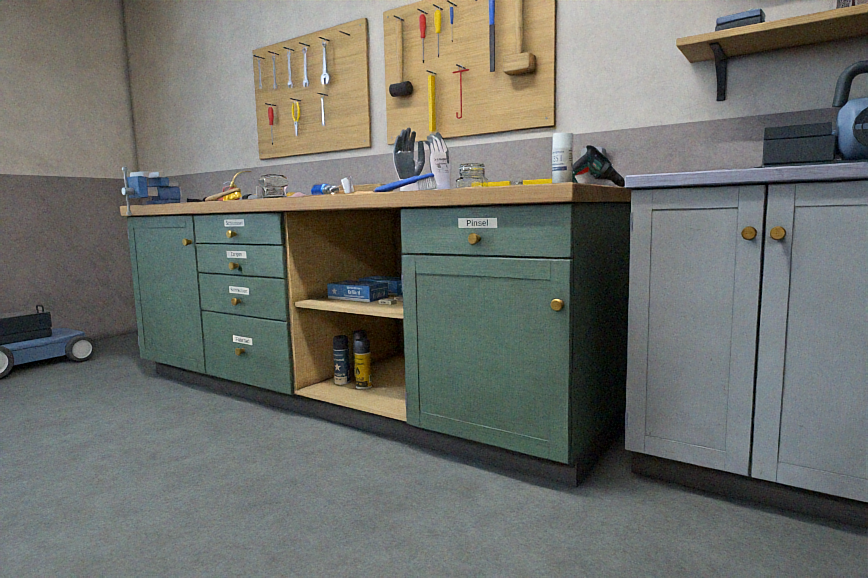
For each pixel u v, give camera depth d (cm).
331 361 232.6
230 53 318.0
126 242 387.2
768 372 137.2
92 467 179.5
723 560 125.1
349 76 267.0
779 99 172.0
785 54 169.7
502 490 158.7
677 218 144.9
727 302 140.7
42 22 337.9
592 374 164.4
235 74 317.8
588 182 209.1
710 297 142.8
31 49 334.0
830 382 130.4
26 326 303.7
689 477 158.3
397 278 232.2
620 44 196.6
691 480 158.0
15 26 326.7
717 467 146.7
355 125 268.7
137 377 281.1
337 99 273.2
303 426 210.5
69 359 320.9
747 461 142.4
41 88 339.5
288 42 287.6
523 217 150.5
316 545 134.2
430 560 127.4
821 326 130.0
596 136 205.3
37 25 335.9
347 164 277.2
